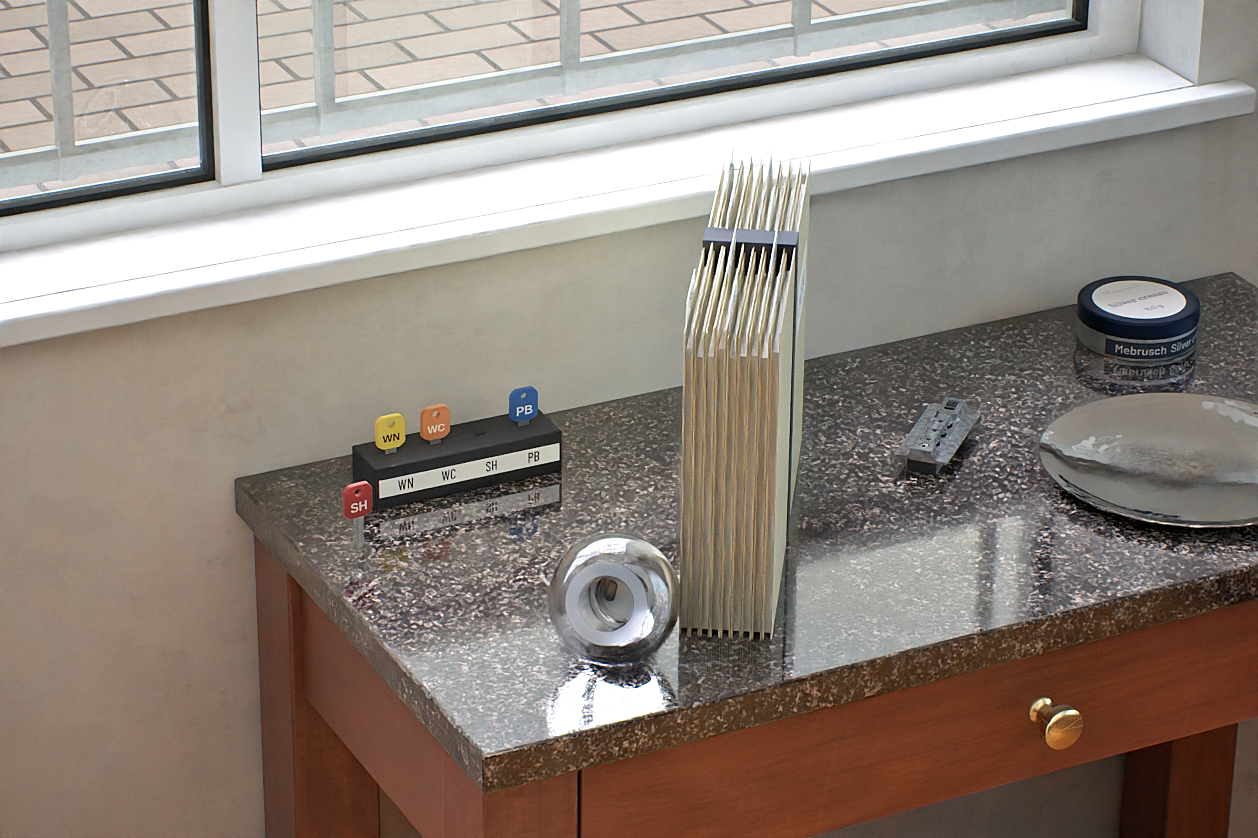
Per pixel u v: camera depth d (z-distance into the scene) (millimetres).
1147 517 2743
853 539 2729
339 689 2742
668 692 2527
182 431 2774
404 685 2559
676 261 2916
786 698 2548
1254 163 3144
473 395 2879
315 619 2761
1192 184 3122
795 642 2590
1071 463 2837
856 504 2779
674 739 2517
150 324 2726
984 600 2648
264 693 2869
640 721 2498
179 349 2745
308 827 2866
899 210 2994
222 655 2868
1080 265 3102
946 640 2596
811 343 3007
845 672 2563
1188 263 3154
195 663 2860
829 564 2694
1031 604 2643
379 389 2838
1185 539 2735
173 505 2795
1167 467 2831
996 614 2630
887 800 2664
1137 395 2925
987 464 2841
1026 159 3033
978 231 3039
